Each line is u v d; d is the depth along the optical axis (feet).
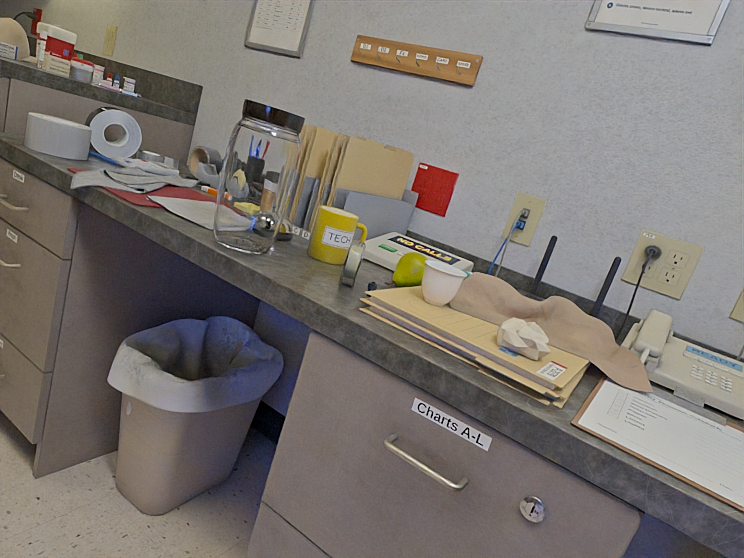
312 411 2.372
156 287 4.211
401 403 2.117
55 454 4.021
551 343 2.545
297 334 5.143
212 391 3.653
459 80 4.070
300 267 2.834
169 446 3.723
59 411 3.904
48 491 3.885
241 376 3.922
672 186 3.369
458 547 2.010
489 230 4.041
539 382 2.021
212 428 4.010
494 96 3.969
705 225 3.283
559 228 3.759
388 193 4.114
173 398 3.483
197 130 5.787
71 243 3.489
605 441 1.770
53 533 3.554
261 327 5.402
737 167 3.181
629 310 3.276
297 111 5.009
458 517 2.004
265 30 5.158
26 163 3.647
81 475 4.135
